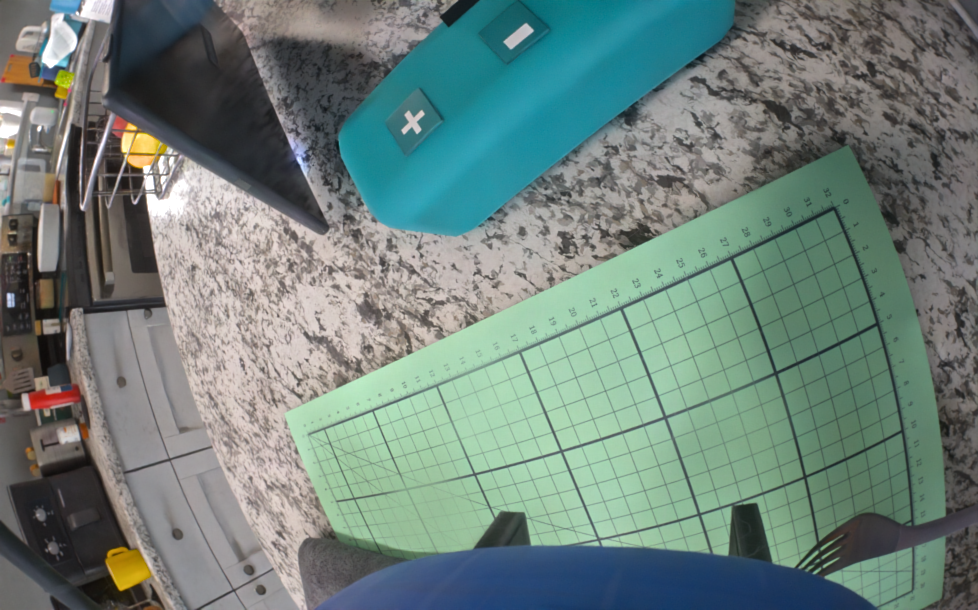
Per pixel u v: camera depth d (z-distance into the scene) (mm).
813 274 139
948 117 102
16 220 892
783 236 143
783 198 142
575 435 185
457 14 127
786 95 138
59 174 940
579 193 181
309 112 251
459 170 140
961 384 108
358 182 151
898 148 117
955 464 107
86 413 711
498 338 198
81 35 1131
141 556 639
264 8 281
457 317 210
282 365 275
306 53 253
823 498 137
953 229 108
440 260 212
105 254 834
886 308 125
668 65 140
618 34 112
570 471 187
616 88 139
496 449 203
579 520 186
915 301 120
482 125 129
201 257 324
